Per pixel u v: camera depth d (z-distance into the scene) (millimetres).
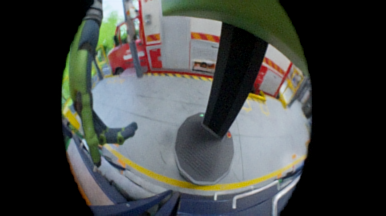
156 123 1104
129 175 609
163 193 400
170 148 917
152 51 1639
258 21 55
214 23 1109
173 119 1150
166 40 1466
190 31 1293
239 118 1163
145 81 1698
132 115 1164
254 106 1322
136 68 1620
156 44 1527
